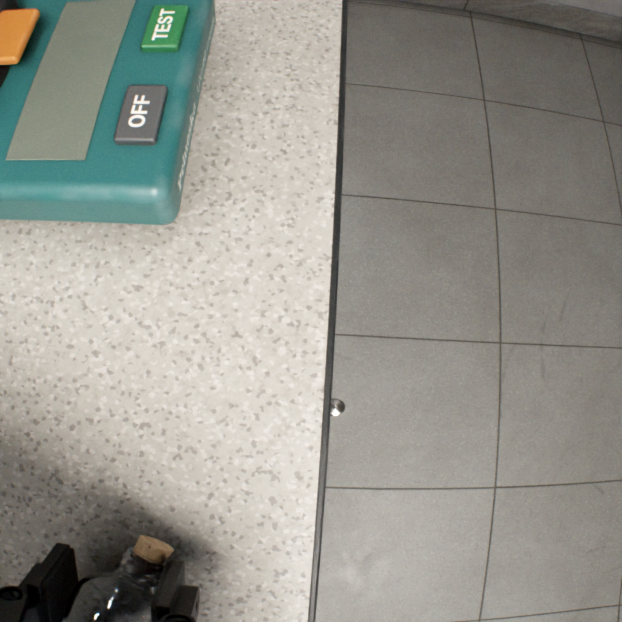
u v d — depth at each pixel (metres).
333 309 0.274
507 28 1.399
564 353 1.170
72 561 0.217
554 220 1.249
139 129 0.238
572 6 1.324
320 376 0.266
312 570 0.242
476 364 1.152
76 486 0.245
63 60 0.251
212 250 0.278
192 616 0.193
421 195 1.240
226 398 0.261
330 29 0.319
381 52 1.339
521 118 1.316
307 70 0.309
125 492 0.247
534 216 1.247
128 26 0.259
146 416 0.256
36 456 0.247
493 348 1.163
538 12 1.362
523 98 1.334
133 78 0.251
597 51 1.409
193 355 0.265
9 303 0.265
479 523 1.069
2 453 0.246
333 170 0.293
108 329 0.265
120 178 0.237
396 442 1.103
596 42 1.420
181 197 0.270
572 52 1.397
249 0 0.322
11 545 0.235
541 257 1.222
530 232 1.236
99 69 0.250
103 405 0.256
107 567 0.236
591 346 1.179
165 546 0.224
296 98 0.303
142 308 0.269
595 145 1.315
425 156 1.266
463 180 1.257
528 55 1.377
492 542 1.059
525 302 1.193
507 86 1.340
